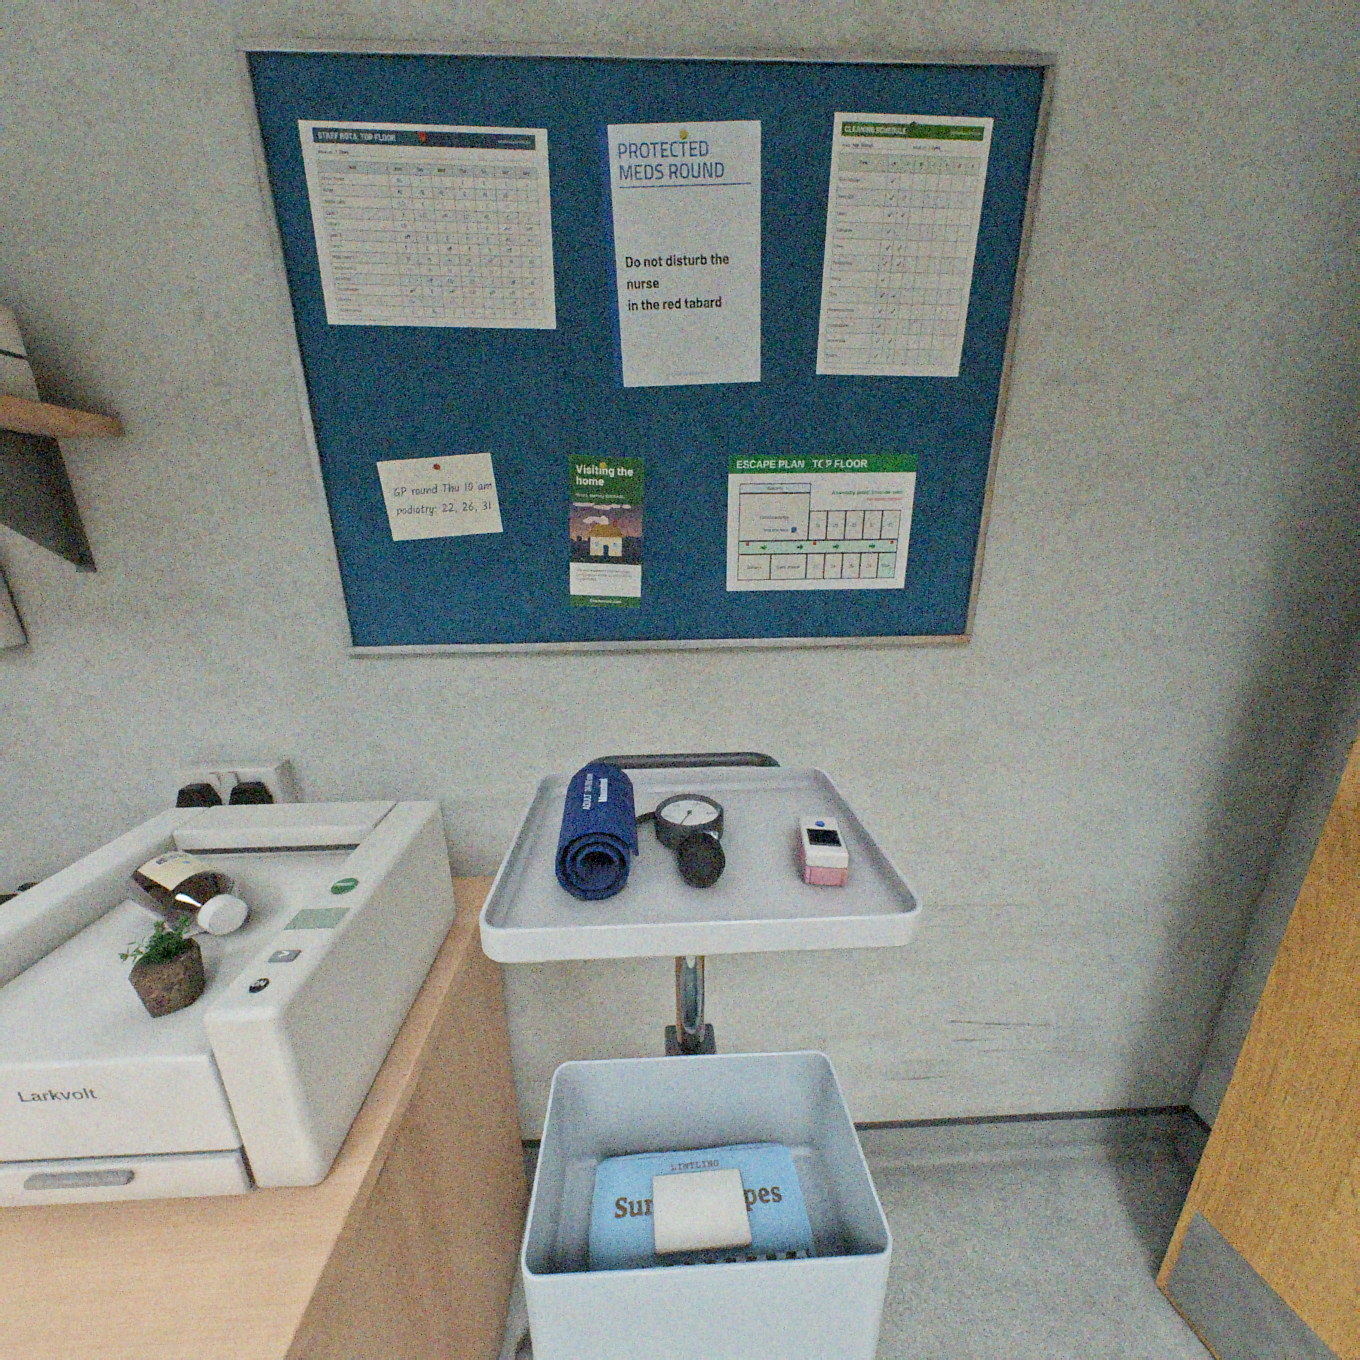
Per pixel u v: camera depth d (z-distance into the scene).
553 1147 0.492
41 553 0.708
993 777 0.857
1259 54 0.613
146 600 0.730
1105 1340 0.845
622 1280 0.374
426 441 0.678
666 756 0.636
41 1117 0.407
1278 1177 0.729
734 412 0.683
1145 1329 0.856
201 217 0.615
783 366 0.671
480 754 0.811
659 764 0.633
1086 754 0.852
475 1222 0.738
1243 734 0.854
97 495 0.691
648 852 0.471
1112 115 0.623
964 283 0.653
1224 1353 0.807
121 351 0.648
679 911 0.397
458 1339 0.669
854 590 0.753
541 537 0.716
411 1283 0.548
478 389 0.664
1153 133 0.629
